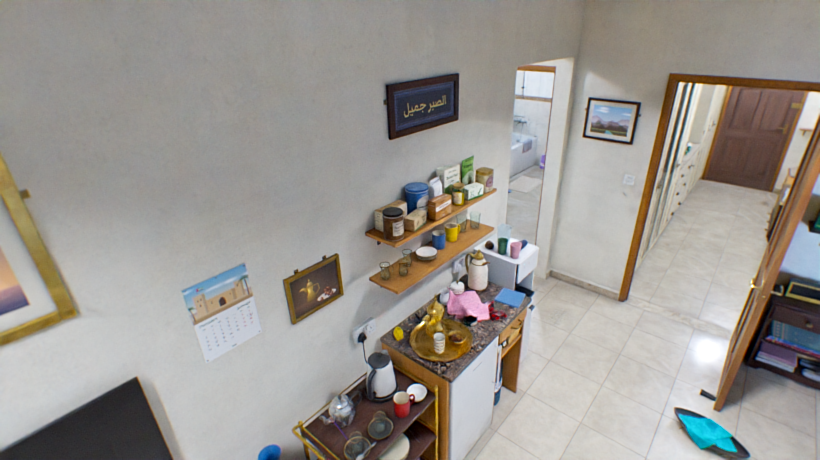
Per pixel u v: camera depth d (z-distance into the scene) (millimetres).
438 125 2339
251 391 1856
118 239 1292
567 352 3563
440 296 2722
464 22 2307
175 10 1244
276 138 1616
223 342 1674
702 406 3050
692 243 5253
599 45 3507
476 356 2332
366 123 1953
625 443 2793
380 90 1965
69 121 1124
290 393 2047
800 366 3281
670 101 3317
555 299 4238
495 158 2990
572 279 4448
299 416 2141
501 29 2605
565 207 4226
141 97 1238
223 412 1770
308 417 2196
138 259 1352
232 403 1794
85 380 1326
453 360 2286
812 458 2676
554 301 4208
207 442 1748
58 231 1170
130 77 1203
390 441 1982
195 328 1565
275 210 1700
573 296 4280
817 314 2955
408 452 2247
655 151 3509
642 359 3480
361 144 1965
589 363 3447
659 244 5239
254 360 1823
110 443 1378
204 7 1301
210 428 1741
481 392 2582
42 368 1228
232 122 1468
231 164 1506
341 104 1812
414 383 2298
